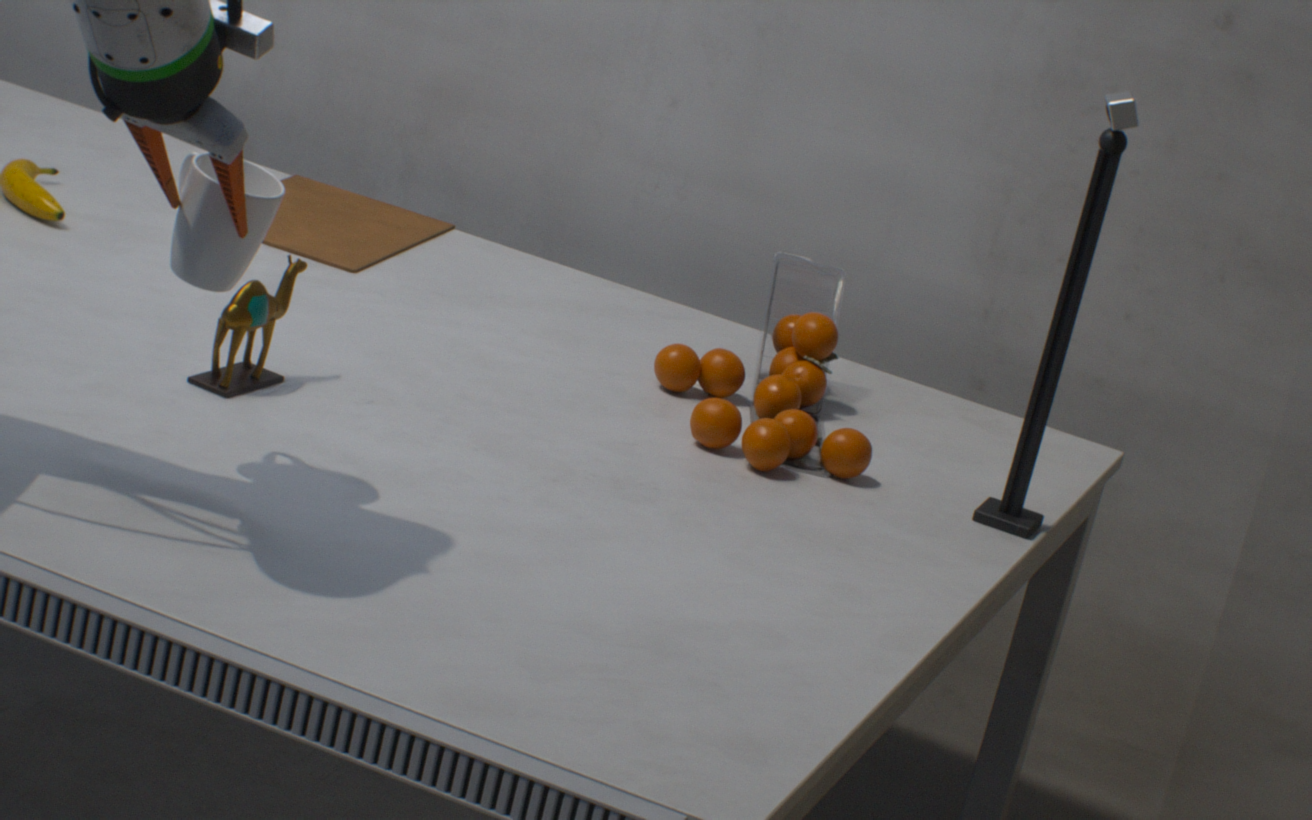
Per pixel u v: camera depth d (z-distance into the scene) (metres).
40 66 4.127
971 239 3.775
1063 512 3.358
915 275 3.806
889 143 3.782
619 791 2.455
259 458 2.947
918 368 3.829
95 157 3.773
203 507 2.798
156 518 2.748
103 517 2.721
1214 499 3.745
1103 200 3.167
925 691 3.912
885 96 3.772
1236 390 3.709
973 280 3.784
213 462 2.909
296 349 3.271
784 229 3.847
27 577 2.570
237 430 3.003
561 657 2.671
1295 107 3.618
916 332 3.821
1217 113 3.648
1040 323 3.769
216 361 3.103
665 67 3.852
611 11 3.860
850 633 2.880
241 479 2.885
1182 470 3.750
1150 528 3.777
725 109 3.839
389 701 2.509
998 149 3.741
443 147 3.968
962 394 3.818
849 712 2.704
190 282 2.804
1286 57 3.609
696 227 3.882
